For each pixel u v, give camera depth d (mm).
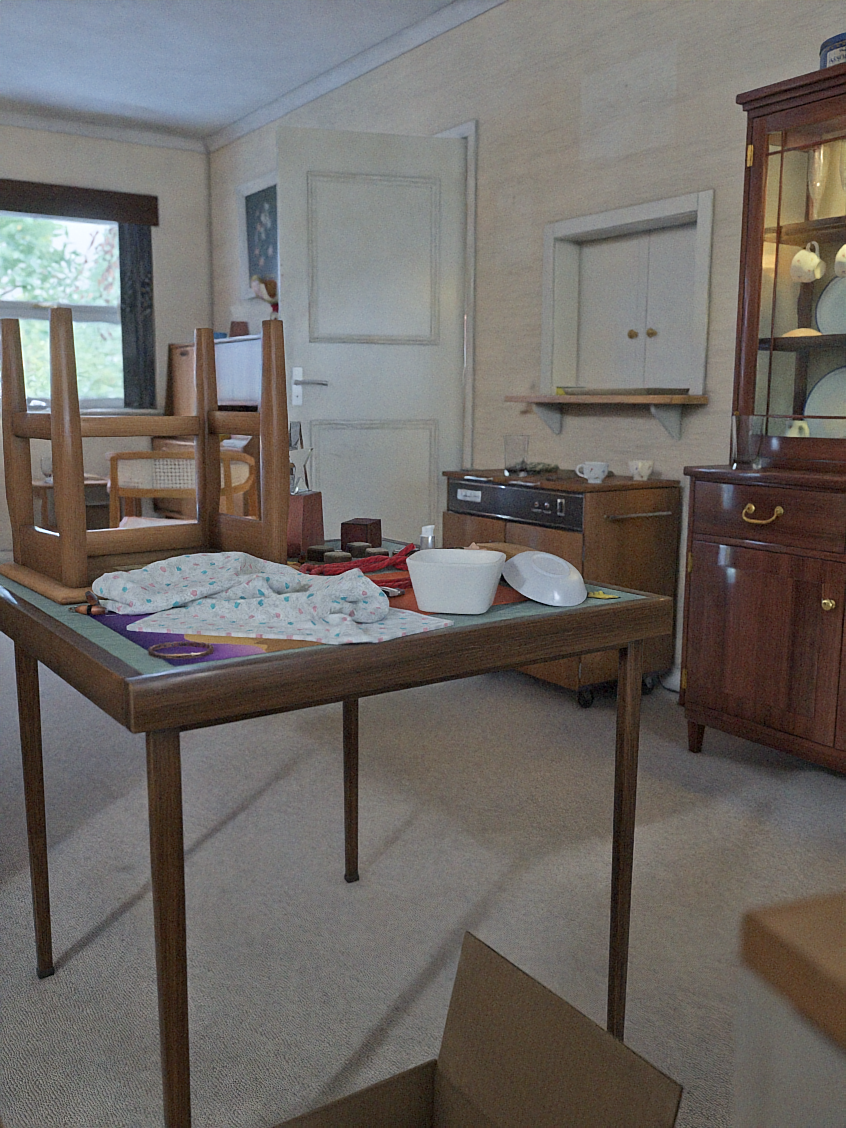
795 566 2432
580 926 1862
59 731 2933
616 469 3530
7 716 3068
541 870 2083
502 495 3334
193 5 4017
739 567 2570
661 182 3251
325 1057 1486
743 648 2578
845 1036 300
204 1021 1570
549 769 2654
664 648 3283
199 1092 1409
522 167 3805
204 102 5340
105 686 1017
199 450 1683
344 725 1975
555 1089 911
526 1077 942
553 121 3643
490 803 2428
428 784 2546
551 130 3656
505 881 2035
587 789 2519
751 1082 346
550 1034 927
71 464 1310
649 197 3299
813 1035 314
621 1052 859
